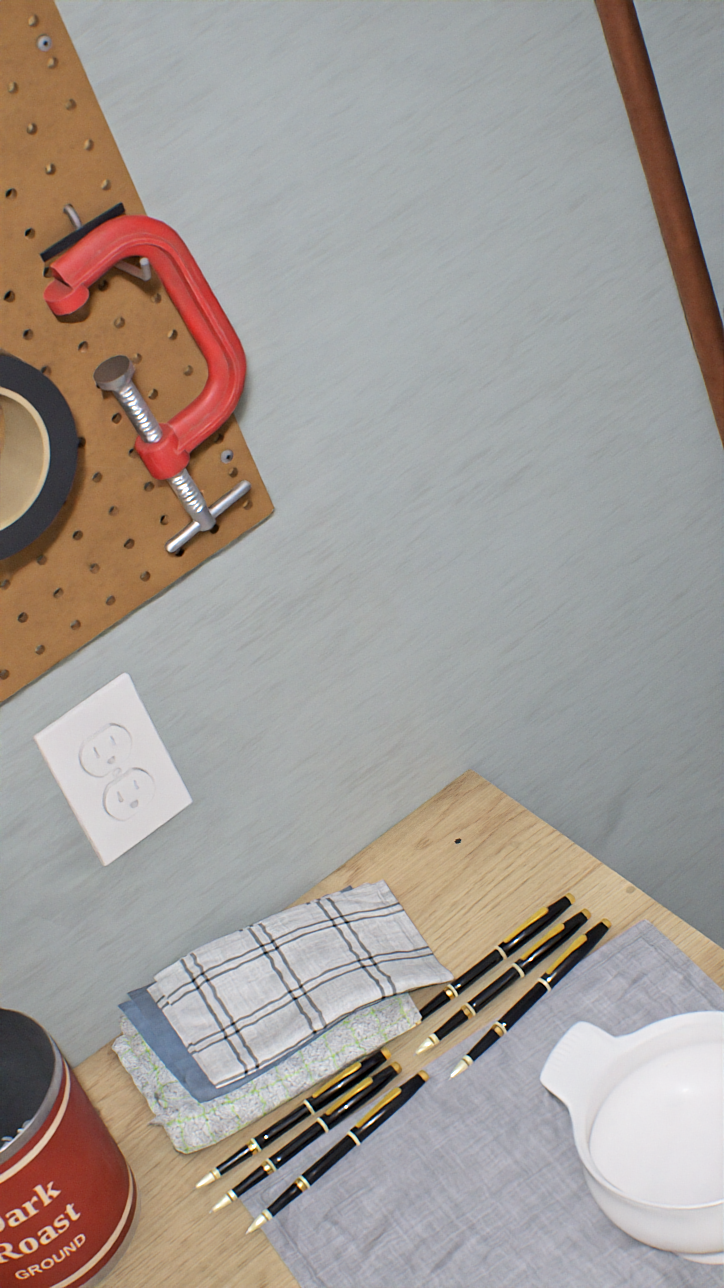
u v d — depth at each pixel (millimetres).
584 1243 1432
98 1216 1504
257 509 1537
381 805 1726
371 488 1613
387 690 1688
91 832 1587
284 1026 1589
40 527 1361
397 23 1487
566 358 1663
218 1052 1593
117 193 1398
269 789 1664
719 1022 1420
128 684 1558
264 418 1544
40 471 1352
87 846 1597
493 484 1670
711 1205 1327
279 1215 1514
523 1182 1476
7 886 1573
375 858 1718
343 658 1656
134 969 1659
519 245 1604
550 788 1814
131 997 1658
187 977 1647
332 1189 1516
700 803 1912
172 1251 1520
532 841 1684
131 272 1355
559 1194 1462
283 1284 1476
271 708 1638
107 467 1464
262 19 1435
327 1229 1495
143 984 1668
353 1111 1553
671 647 1827
